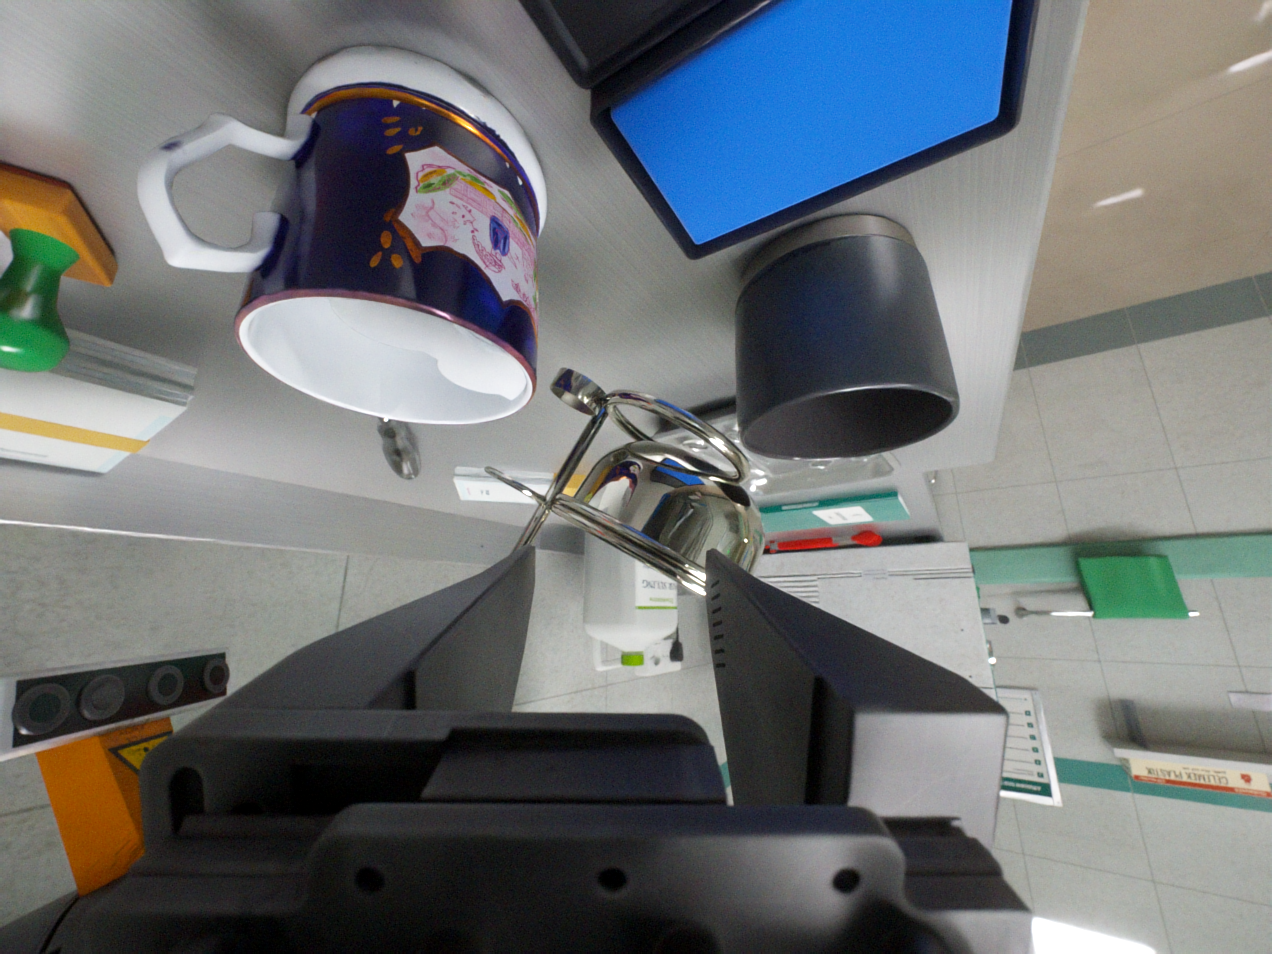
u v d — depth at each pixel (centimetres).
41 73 14.3
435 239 12.6
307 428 41.9
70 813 16.3
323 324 17.1
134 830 16.3
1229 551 142.7
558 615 99.1
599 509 16.7
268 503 57.2
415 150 13.1
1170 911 135.5
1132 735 146.6
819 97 13.7
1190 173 118.0
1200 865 134.4
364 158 12.6
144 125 15.8
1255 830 130.6
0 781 40.5
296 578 60.8
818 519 89.8
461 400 19.3
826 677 6.6
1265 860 128.7
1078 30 13.4
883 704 5.9
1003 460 179.9
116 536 48.3
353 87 13.3
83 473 45.2
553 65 14.1
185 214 19.3
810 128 14.6
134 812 16.5
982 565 174.5
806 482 55.4
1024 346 184.2
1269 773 123.0
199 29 13.2
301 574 61.4
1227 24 87.9
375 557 69.5
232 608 55.1
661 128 14.5
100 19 13.0
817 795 6.7
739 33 12.2
